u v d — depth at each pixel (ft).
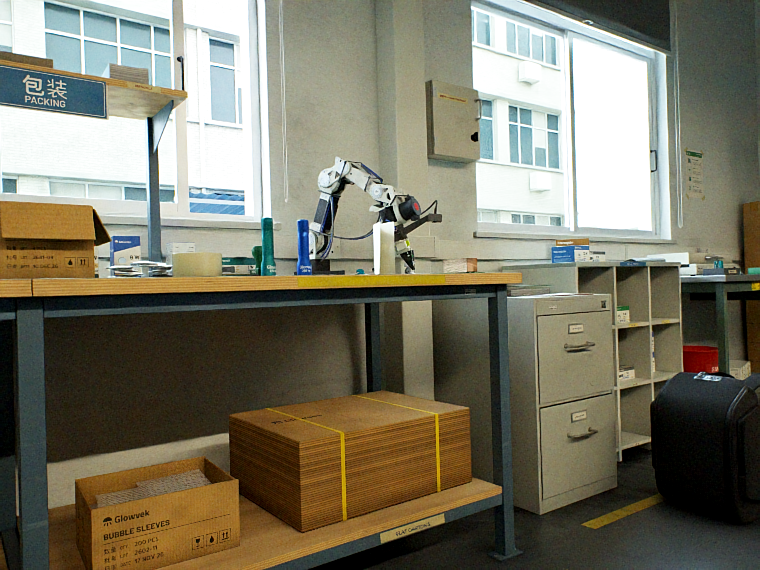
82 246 3.787
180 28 6.551
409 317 7.495
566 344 6.855
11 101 4.451
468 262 5.445
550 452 6.671
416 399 6.189
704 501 6.349
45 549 3.401
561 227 10.412
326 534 4.589
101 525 3.916
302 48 7.143
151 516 4.086
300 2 7.140
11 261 3.565
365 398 6.319
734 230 13.354
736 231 13.407
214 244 6.385
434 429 5.432
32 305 3.387
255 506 5.229
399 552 5.734
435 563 5.487
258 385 6.729
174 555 4.165
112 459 5.837
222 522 4.354
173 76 6.502
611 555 5.553
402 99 7.502
